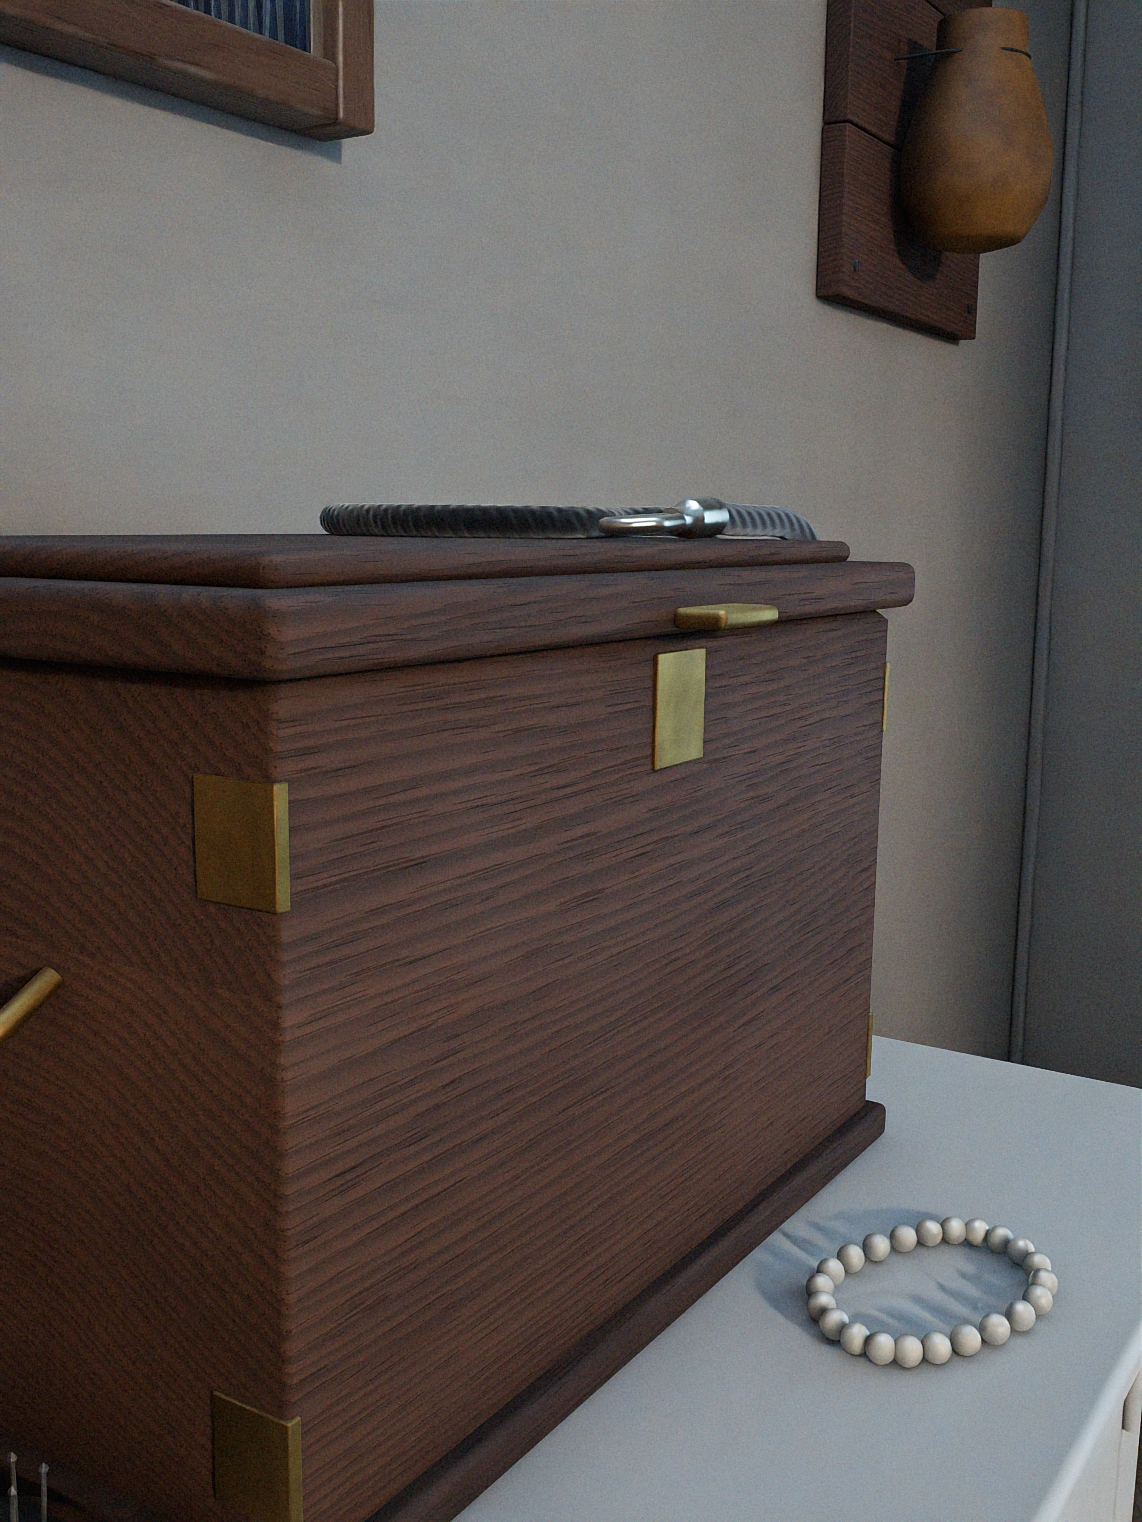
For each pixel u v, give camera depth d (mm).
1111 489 1473
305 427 612
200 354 562
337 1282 300
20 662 309
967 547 1320
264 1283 290
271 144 581
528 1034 351
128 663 279
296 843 278
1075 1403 383
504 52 698
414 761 305
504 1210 349
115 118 518
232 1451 301
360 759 290
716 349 899
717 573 398
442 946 319
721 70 871
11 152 486
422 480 679
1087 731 1516
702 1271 429
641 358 827
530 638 323
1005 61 998
